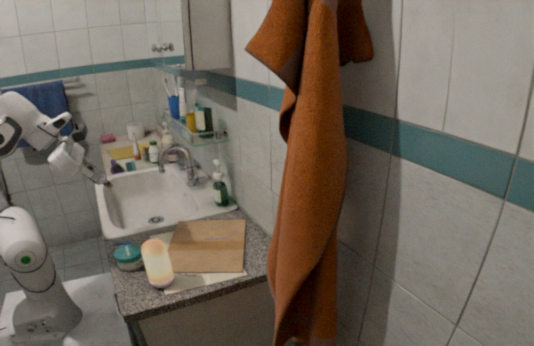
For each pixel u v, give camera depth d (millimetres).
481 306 448
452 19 398
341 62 603
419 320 570
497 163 394
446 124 451
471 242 451
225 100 1143
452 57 416
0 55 1752
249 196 1148
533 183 356
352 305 753
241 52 957
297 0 508
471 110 411
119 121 2261
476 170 424
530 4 308
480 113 401
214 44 978
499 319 421
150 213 1468
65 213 2295
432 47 438
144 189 1588
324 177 549
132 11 2032
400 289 602
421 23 442
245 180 1147
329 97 512
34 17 1768
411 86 488
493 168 401
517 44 335
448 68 426
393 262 606
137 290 825
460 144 438
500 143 386
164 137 1793
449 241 486
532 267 371
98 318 934
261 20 819
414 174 523
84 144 2201
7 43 1748
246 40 913
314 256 599
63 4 1820
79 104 2095
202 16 930
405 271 582
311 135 528
